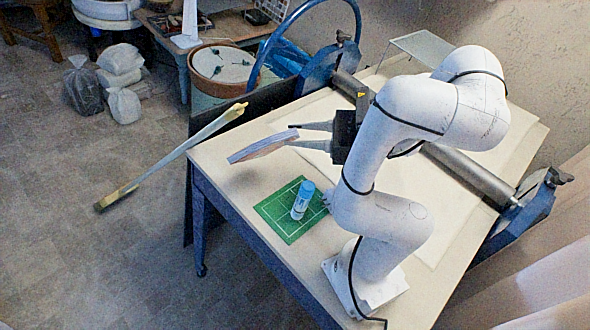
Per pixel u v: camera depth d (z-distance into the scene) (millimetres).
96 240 1523
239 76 1831
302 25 2355
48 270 1394
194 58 1857
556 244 909
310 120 1053
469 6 1564
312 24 2286
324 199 799
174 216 1692
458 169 977
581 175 1097
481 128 393
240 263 1596
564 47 1381
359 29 1345
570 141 1509
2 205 1540
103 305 1349
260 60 1022
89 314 1317
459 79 431
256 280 1557
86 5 2008
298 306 1516
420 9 1600
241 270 1574
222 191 797
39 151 1782
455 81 437
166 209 1709
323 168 918
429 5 1650
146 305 1383
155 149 1964
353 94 1138
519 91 1568
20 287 1329
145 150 1943
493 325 888
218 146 893
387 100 401
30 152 1766
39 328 1251
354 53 1214
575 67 1385
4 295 1299
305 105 1101
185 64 2044
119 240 1546
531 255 976
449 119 390
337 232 786
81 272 1416
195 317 1392
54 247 1462
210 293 1472
